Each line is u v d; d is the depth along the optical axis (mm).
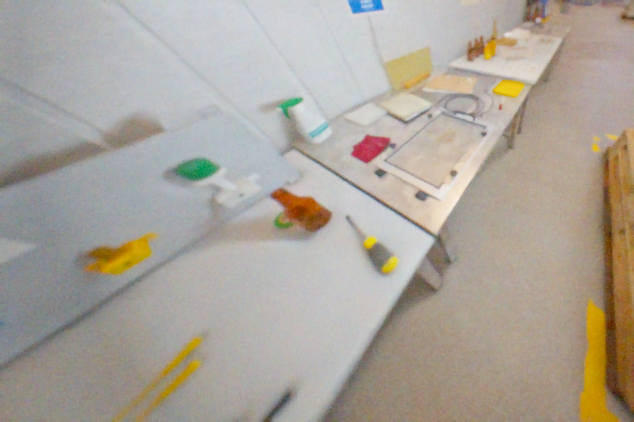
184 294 422
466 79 1318
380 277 445
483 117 963
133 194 391
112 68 470
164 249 449
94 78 455
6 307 320
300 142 818
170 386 320
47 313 351
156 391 322
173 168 425
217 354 354
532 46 2046
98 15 439
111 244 387
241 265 464
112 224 381
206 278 444
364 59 1032
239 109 680
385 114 987
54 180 322
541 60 1688
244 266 463
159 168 409
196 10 546
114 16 454
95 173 351
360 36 975
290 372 337
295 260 472
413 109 993
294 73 789
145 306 406
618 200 1107
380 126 906
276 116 777
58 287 353
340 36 894
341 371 338
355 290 426
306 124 752
